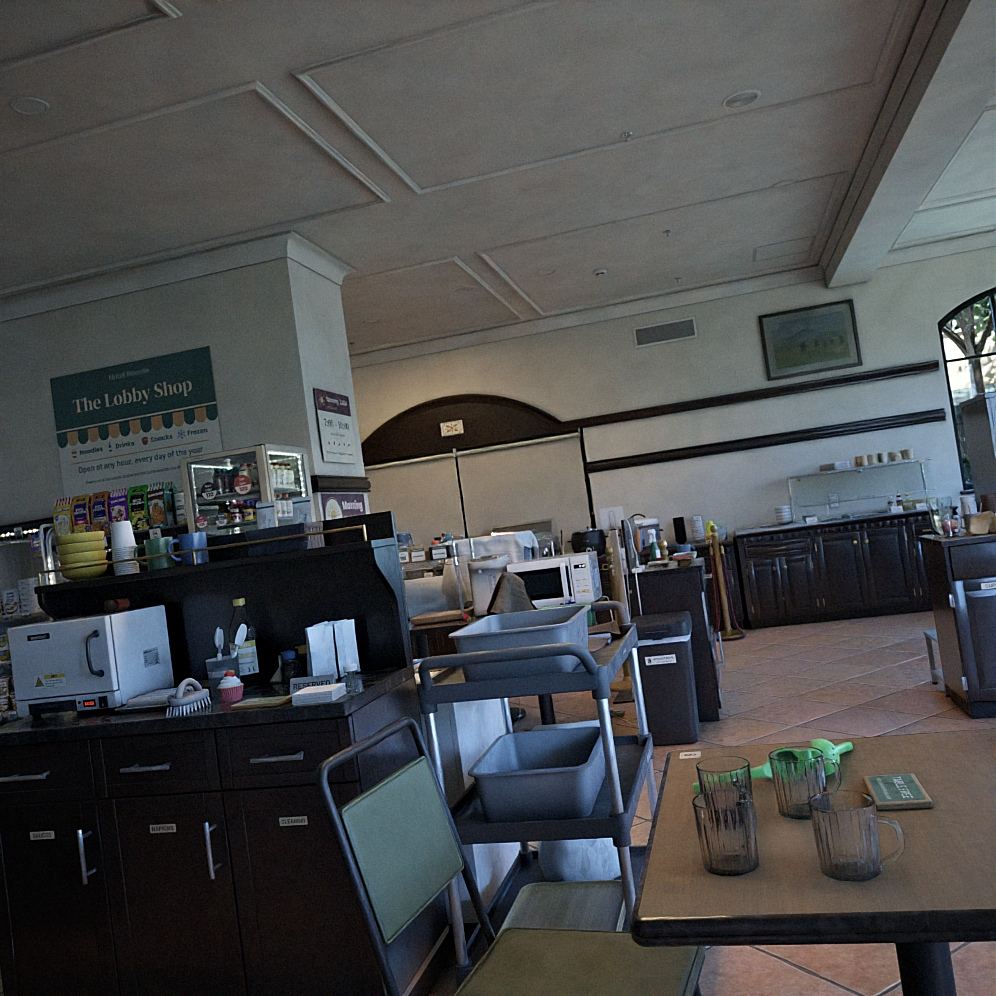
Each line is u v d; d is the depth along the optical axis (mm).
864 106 4864
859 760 1568
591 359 8872
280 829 2186
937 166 5341
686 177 5566
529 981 1467
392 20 3450
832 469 8016
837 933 1020
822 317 8324
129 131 4030
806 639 7006
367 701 2250
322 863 2158
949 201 6847
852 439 8272
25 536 6120
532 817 2130
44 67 3443
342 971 2146
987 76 4177
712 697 4860
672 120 4705
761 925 1040
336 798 2145
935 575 4480
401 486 9351
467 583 5516
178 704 2250
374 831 1464
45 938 2355
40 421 6114
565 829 2047
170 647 2775
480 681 2097
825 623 7661
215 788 2225
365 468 9408
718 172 5556
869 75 4494
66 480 6053
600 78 4141
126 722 2267
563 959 1523
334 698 2167
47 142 4009
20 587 5655
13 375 6168
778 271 8324
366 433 9466
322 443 5731
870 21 3960
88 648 2428
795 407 8396
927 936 995
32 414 6130
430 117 4295
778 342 8421
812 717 4660
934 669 5002
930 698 4715
